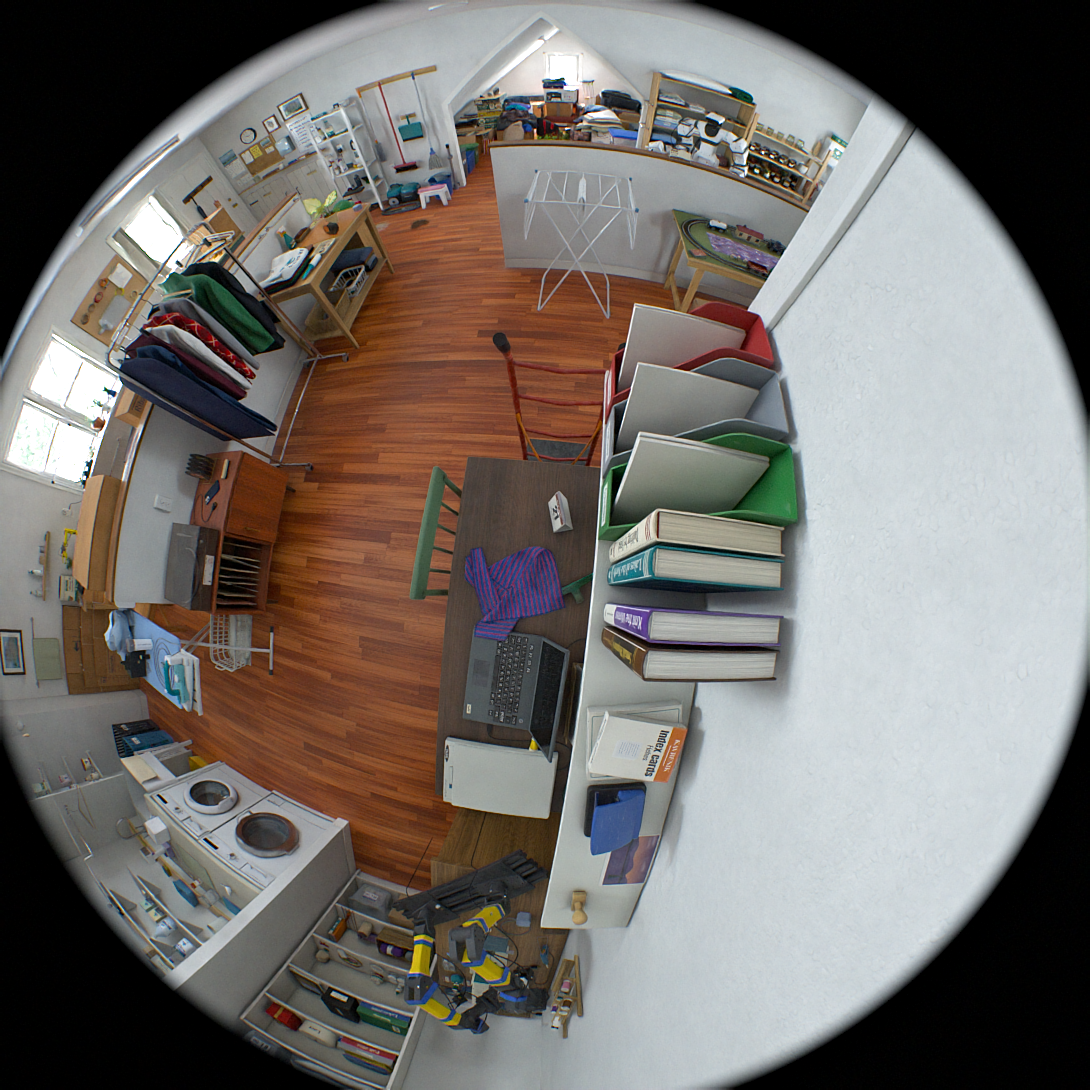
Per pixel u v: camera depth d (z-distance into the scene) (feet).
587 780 1.621
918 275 0.266
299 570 6.054
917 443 0.450
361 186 6.753
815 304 0.743
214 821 3.381
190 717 5.649
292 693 5.723
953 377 0.286
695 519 1.023
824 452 0.847
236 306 3.008
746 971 0.389
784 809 0.729
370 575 5.989
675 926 0.957
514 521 3.545
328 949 2.561
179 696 2.728
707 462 1.158
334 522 6.152
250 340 3.733
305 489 6.280
